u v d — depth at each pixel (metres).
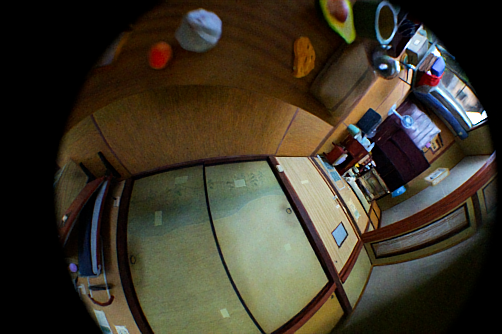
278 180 1.202
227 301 0.408
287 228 0.919
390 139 1.548
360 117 1.207
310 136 1.278
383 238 0.904
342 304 0.611
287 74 0.108
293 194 1.102
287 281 0.651
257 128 0.854
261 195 0.998
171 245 0.436
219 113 0.568
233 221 0.759
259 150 1.135
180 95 0.309
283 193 1.127
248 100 0.580
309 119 0.985
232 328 0.295
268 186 1.094
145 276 0.219
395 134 1.389
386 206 2.308
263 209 0.927
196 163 0.830
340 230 1.157
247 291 0.516
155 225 0.428
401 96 0.726
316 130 1.204
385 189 1.353
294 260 0.773
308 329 0.416
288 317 0.468
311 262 0.814
